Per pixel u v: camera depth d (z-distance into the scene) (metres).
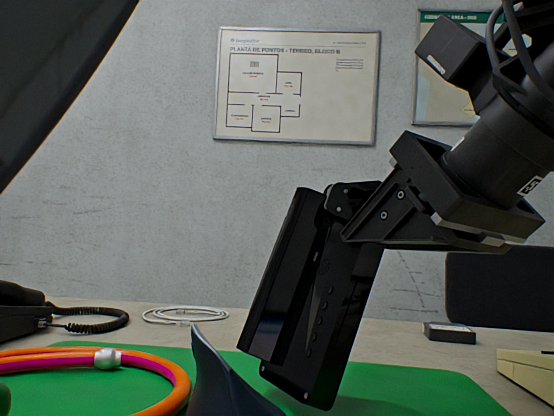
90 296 1.901
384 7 1.873
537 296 1.543
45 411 0.381
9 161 0.071
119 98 1.935
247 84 1.890
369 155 1.846
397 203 0.378
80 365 0.484
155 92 1.925
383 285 1.816
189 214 1.888
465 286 1.650
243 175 1.880
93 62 0.130
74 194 1.928
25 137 0.073
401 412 0.422
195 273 1.874
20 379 0.452
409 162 0.344
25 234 1.934
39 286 1.919
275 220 1.861
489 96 0.347
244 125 1.882
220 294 1.862
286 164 1.869
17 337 0.612
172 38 1.932
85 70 0.128
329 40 1.874
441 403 0.451
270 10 1.907
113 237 1.907
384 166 1.840
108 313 0.772
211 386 0.330
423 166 0.334
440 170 0.327
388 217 0.383
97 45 0.130
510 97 0.323
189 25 1.929
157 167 1.908
